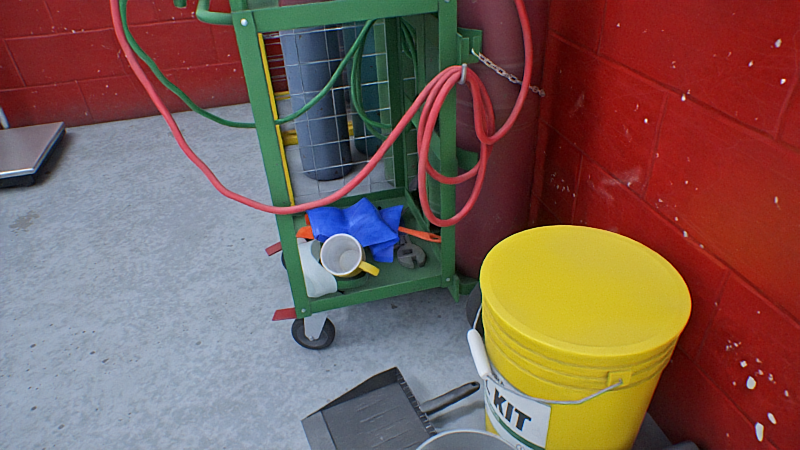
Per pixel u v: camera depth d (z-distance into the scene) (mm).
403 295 1380
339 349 1239
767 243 715
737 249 765
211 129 2344
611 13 939
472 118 1011
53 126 2241
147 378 1200
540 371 771
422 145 881
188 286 1459
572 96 1109
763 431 783
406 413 1082
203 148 2186
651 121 890
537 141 1297
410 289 1160
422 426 1056
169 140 2270
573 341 730
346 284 1144
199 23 2353
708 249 819
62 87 2354
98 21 2256
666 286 810
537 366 764
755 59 682
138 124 2436
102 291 1463
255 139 2232
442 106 945
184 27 2347
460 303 1344
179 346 1276
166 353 1260
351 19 832
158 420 1106
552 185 1264
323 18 821
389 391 1129
